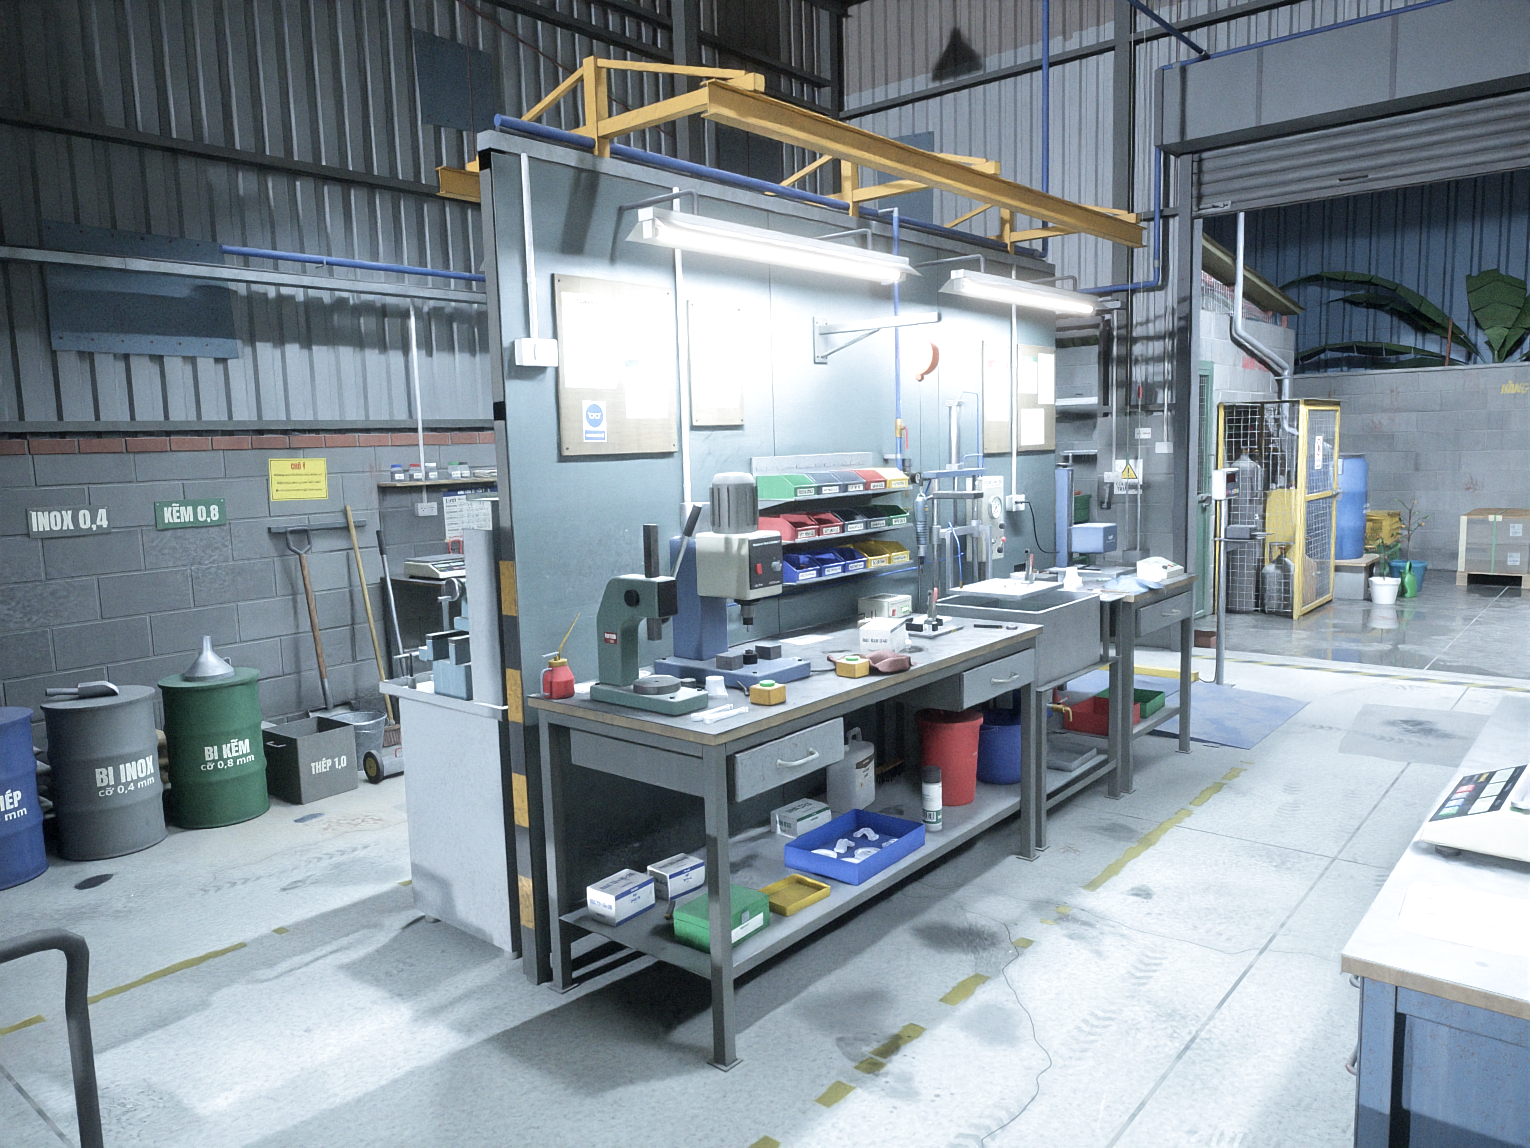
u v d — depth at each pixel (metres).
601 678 2.903
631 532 3.263
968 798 3.847
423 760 3.404
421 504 6.035
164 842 4.333
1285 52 6.318
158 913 3.658
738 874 3.287
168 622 5.086
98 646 4.865
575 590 3.109
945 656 3.333
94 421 4.801
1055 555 5.511
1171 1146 2.318
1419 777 4.674
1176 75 6.720
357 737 5.178
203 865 4.076
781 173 8.486
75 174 4.779
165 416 5.135
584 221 3.057
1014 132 7.973
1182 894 3.570
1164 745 5.257
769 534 3.027
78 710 4.077
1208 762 4.970
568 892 3.153
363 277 5.843
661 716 2.702
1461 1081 1.345
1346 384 11.506
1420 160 6.252
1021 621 3.965
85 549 4.803
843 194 4.049
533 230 2.925
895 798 3.938
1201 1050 2.672
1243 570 8.830
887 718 4.256
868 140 3.155
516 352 2.898
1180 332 7.191
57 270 4.743
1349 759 4.953
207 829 4.469
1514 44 5.630
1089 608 4.262
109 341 4.915
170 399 5.134
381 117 5.872
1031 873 3.777
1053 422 5.385
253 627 5.394
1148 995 2.940
